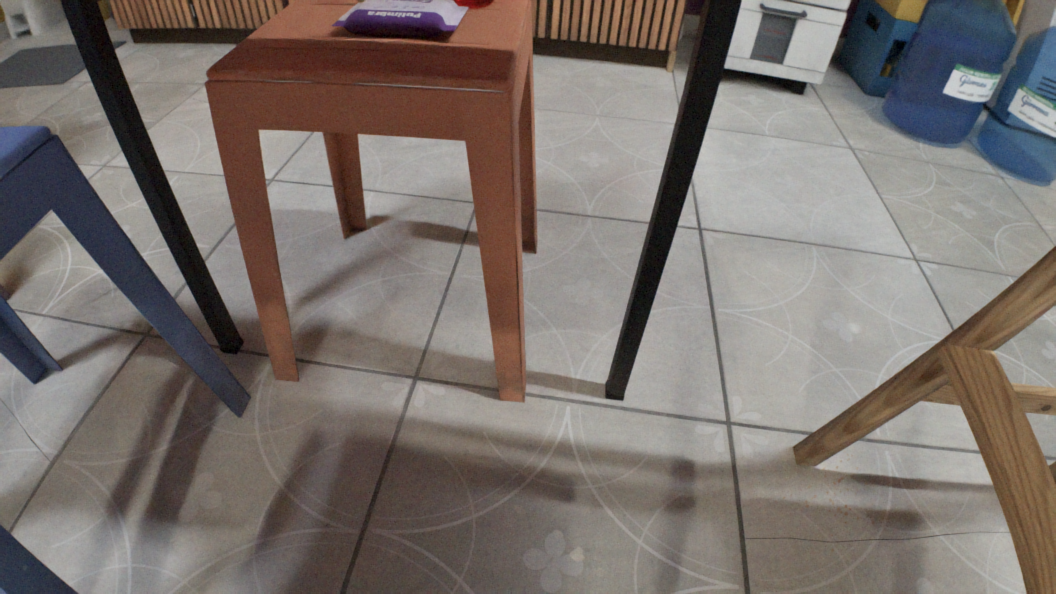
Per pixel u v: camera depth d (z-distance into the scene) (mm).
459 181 1171
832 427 652
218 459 689
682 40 1878
